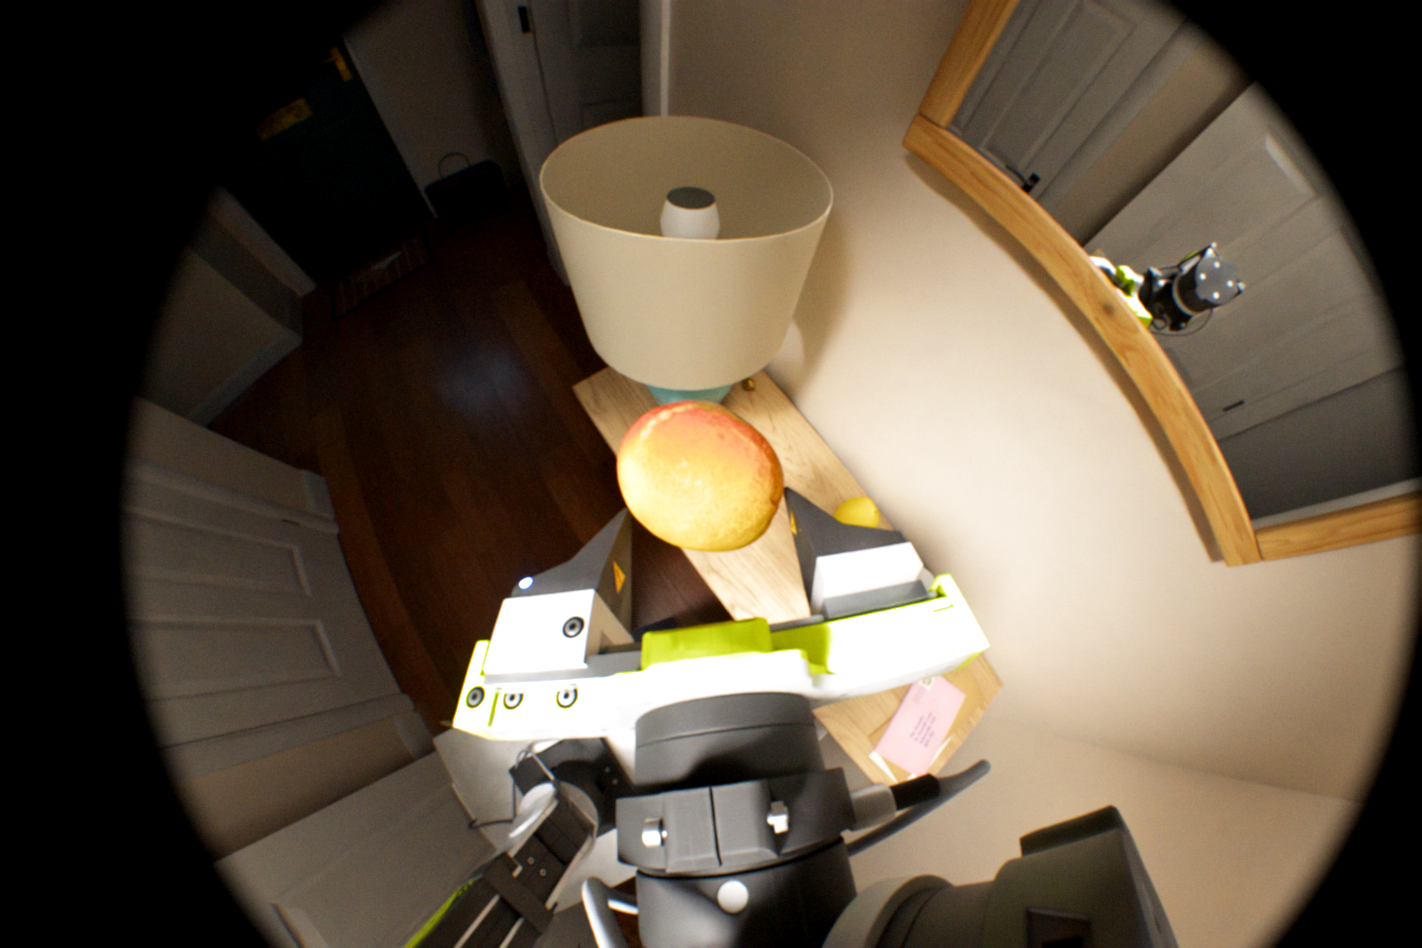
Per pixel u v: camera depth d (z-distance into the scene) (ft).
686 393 1.431
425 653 3.066
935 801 0.282
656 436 0.435
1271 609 0.493
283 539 2.135
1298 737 0.451
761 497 0.469
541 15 1.362
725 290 0.746
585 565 0.399
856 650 0.346
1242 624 0.578
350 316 3.603
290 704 1.513
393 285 3.922
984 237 0.697
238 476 1.740
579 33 1.683
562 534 3.819
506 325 4.257
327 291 3.544
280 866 0.639
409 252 4.110
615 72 2.221
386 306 3.818
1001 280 0.741
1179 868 0.622
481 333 4.134
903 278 0.967
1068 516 0.983
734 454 0.441
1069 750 1.475
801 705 0.290
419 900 1.249
